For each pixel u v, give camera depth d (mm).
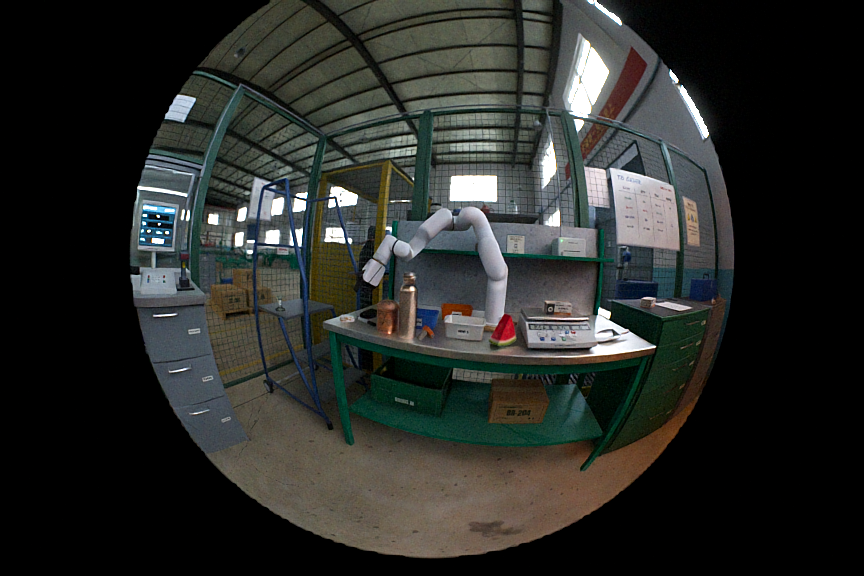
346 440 879
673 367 455
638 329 722
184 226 616
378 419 860
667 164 897
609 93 2555
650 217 997
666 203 928
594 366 584
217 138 732
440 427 838
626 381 684
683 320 470
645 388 519
